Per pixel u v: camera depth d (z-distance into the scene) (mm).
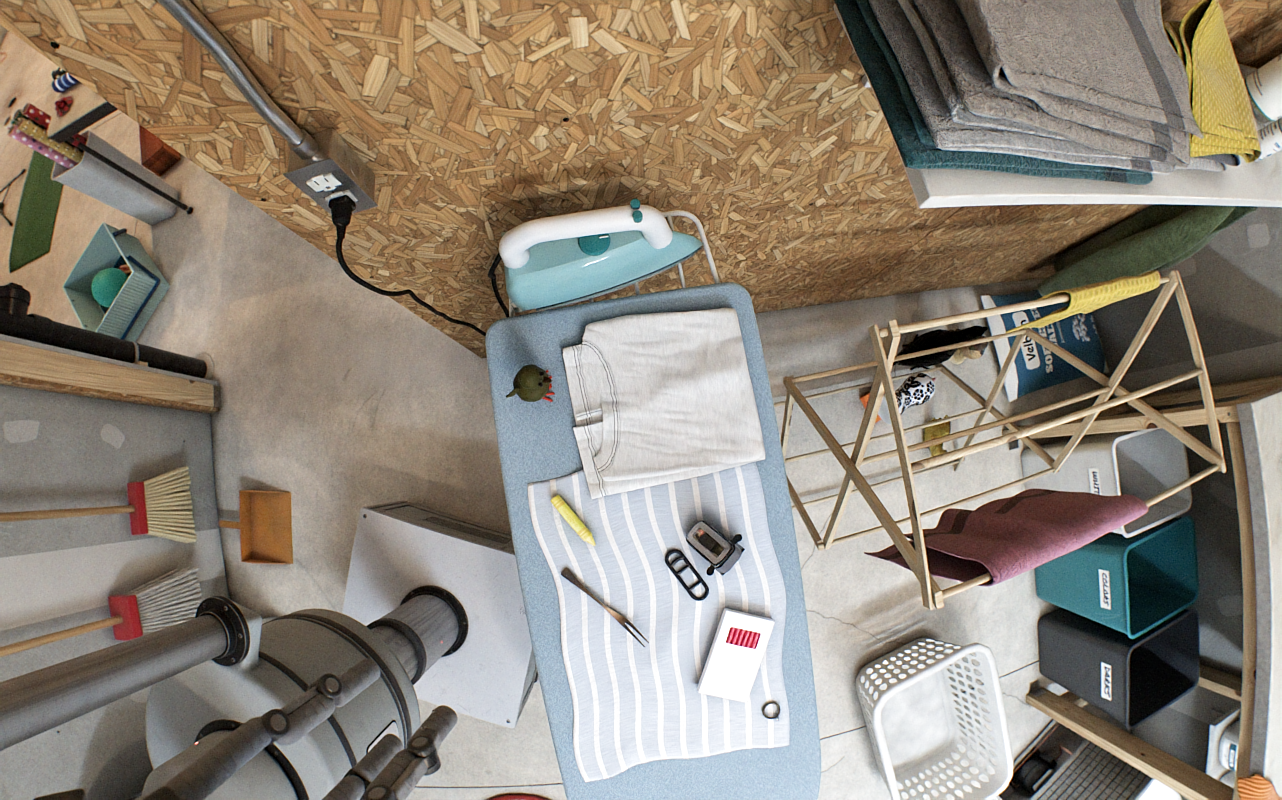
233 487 1502
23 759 572
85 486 953
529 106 476
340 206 480
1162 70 247
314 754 429
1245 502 634
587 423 634
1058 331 1417
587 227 546
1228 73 266
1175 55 251
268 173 463
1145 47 246
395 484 1500
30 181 1711
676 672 592
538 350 650
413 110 440
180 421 1370
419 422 1525
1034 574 1421
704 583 604
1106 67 234
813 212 845
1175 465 1070
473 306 1062
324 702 212
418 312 1027
